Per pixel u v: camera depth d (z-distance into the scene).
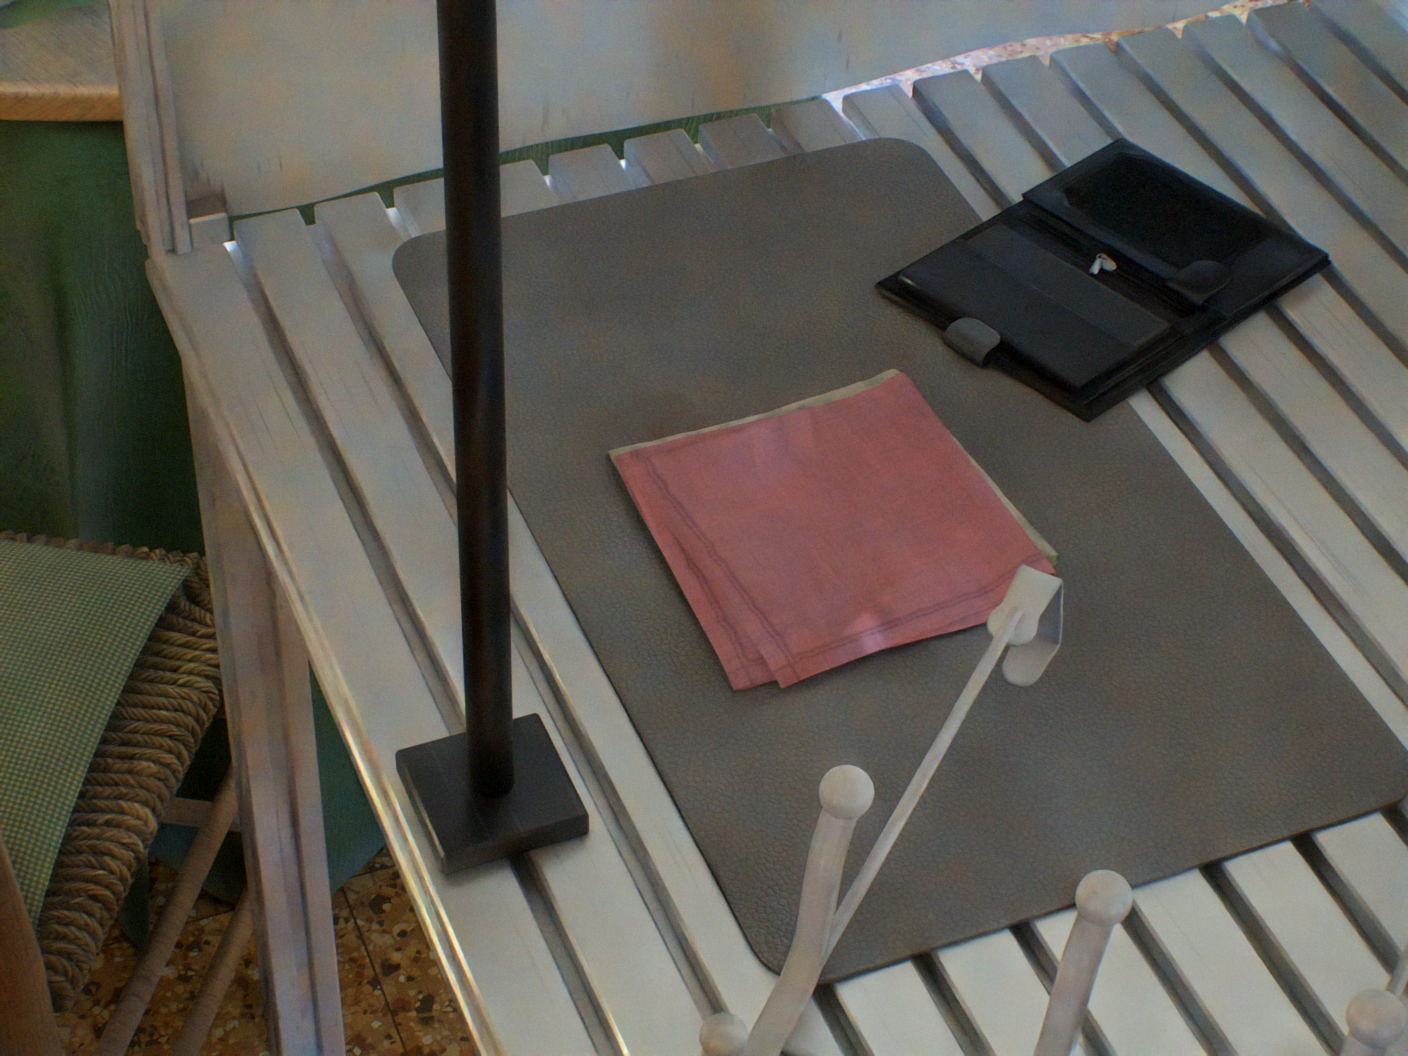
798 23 1.404
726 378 1.261
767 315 1.297
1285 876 1.053
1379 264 1.346
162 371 1.907
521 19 1.346
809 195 1.370
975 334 1.269
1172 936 1.030
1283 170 1.403
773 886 1.038
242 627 1.454
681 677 1.119
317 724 2.070
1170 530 1.194
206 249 1.326
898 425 1.220
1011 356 1.272
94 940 1.598
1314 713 1.114
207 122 1.306
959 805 1.072
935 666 1.128
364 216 1.349
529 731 1.081
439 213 1.353
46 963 1.568
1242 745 1.100
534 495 1.198
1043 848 1.057
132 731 1.708
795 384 1.260
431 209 1.355
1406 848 1.066
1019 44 3.144
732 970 1.011
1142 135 1.422
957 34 1.463
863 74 1.446
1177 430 1.248
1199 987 1.012
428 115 1.358
